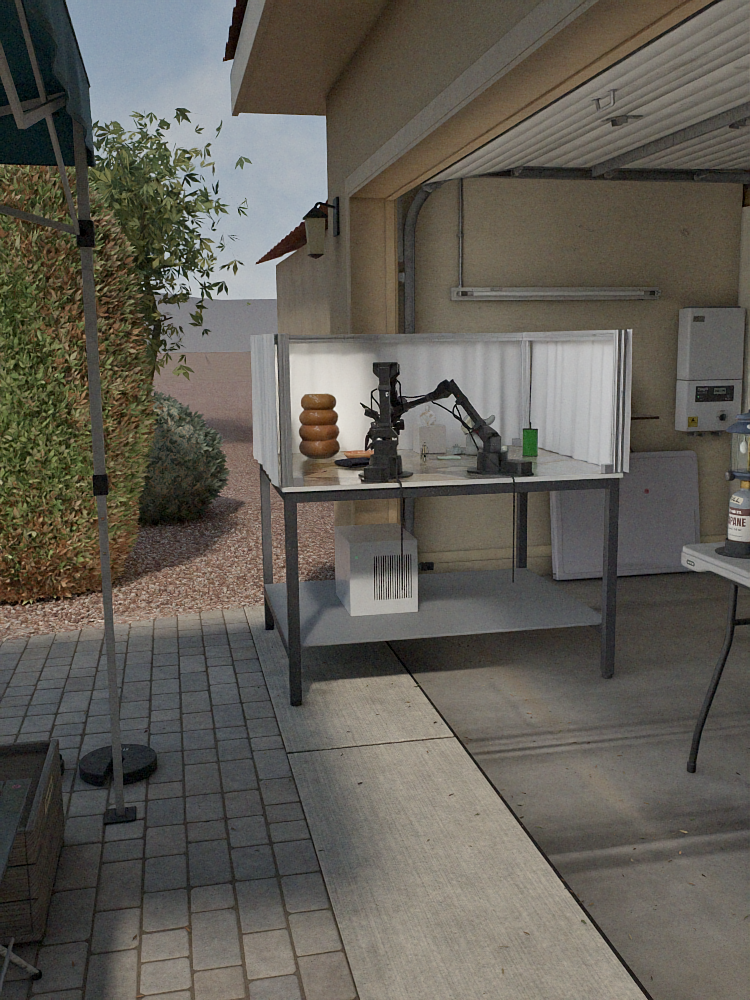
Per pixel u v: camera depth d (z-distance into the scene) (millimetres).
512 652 4421
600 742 3428
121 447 5362
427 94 3493
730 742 3414
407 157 3920
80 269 5096
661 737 3464
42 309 5007
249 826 2868
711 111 3947
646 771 3195
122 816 2925
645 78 3200
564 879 2565
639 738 3458
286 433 3626
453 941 2308
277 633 4755
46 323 5003
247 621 4976
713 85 3525
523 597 4459
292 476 3648
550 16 2373
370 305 5108
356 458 4355
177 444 7537
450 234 5408
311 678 4116
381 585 4195
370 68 4385
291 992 2136
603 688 3954
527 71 2676
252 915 2424
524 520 4991
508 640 4597
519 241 5496
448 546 5696
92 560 5474
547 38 2402
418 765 3263
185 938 2335
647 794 3035
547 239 5528
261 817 2921
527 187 5457
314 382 4726
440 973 2192
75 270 5056
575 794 3041
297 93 5459
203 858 2694
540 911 2424
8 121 2604
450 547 5699
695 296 5771
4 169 4936
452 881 2563
